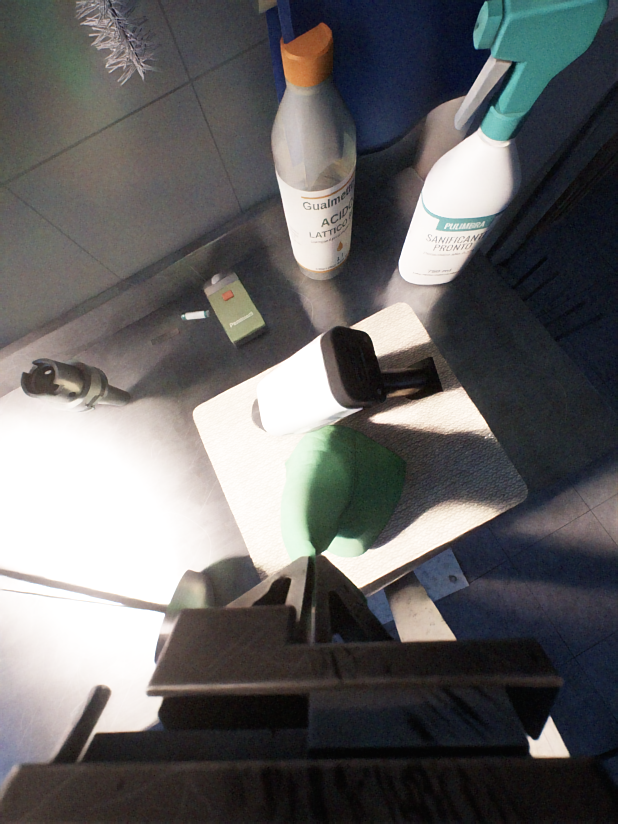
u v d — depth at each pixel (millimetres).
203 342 428
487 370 386
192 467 395
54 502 402
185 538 378
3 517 404
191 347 428
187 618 71
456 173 264
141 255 377
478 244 339
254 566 365
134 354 434
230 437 394
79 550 387
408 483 364
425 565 1143
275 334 421
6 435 427
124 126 260
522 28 176
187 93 263
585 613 1080
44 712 354
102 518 392
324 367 232
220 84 269
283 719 62
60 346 412
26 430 426
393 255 428
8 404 436
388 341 400
